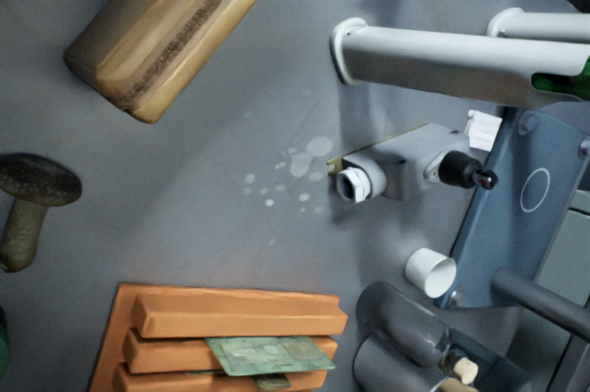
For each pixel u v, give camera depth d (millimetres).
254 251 306
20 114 210
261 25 257
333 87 297
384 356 380
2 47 198
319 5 272
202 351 272
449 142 314
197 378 280
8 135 210
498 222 429
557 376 557
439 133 331
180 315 256
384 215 363
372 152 317
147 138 244
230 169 276
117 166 240
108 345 265
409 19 312
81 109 222
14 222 205
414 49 234
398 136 336
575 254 561
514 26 342
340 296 366
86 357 266
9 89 204
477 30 351
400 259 392
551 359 569
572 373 545
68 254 242
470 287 440
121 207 249
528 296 426
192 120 254
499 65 196
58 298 246
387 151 314
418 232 393
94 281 254
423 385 347
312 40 277
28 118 212
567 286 564
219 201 280
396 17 306
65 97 217
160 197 259
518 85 193
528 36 334
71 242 240
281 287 329
